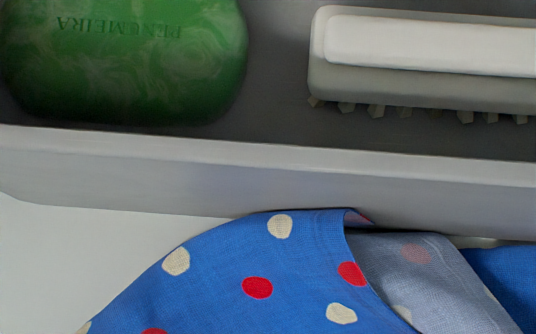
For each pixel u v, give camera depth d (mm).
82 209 494
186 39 477
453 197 421
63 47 477
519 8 514
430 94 474
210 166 403
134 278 487
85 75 476
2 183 458
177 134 499
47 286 486
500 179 375
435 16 482
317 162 376
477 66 467
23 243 491
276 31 511
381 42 466
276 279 463
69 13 479
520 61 464
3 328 482
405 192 419
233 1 484
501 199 418
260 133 500
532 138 499
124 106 477
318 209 458
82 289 486
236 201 455
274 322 472
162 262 471
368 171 376
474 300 455
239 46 481
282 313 471
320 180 411
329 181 411
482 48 465
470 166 376
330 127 500
